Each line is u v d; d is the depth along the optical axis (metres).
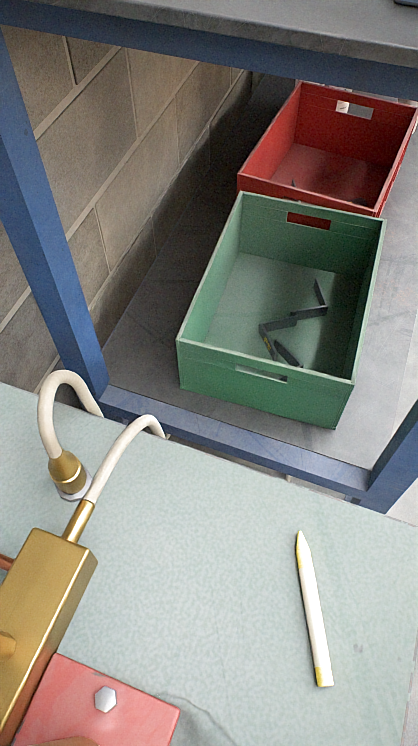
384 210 1.292
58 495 0.455
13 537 0.436
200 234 1.254
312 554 0.426
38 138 0.784
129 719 0.357
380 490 0.885
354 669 0.382
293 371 0.844
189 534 0.436
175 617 0.402
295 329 1.089
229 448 0.970
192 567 0.422
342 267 1.154
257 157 1.177
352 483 0.918
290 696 0.373
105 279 1.139
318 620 0.390
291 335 1.081
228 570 0.420
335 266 1.157
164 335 1.092
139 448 0.479
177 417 0.992
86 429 0.490
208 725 0.365
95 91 0.886
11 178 0.592
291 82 1.611
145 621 0.401
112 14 0.361
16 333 0.878
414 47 0.313
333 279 1.163
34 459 0.474
